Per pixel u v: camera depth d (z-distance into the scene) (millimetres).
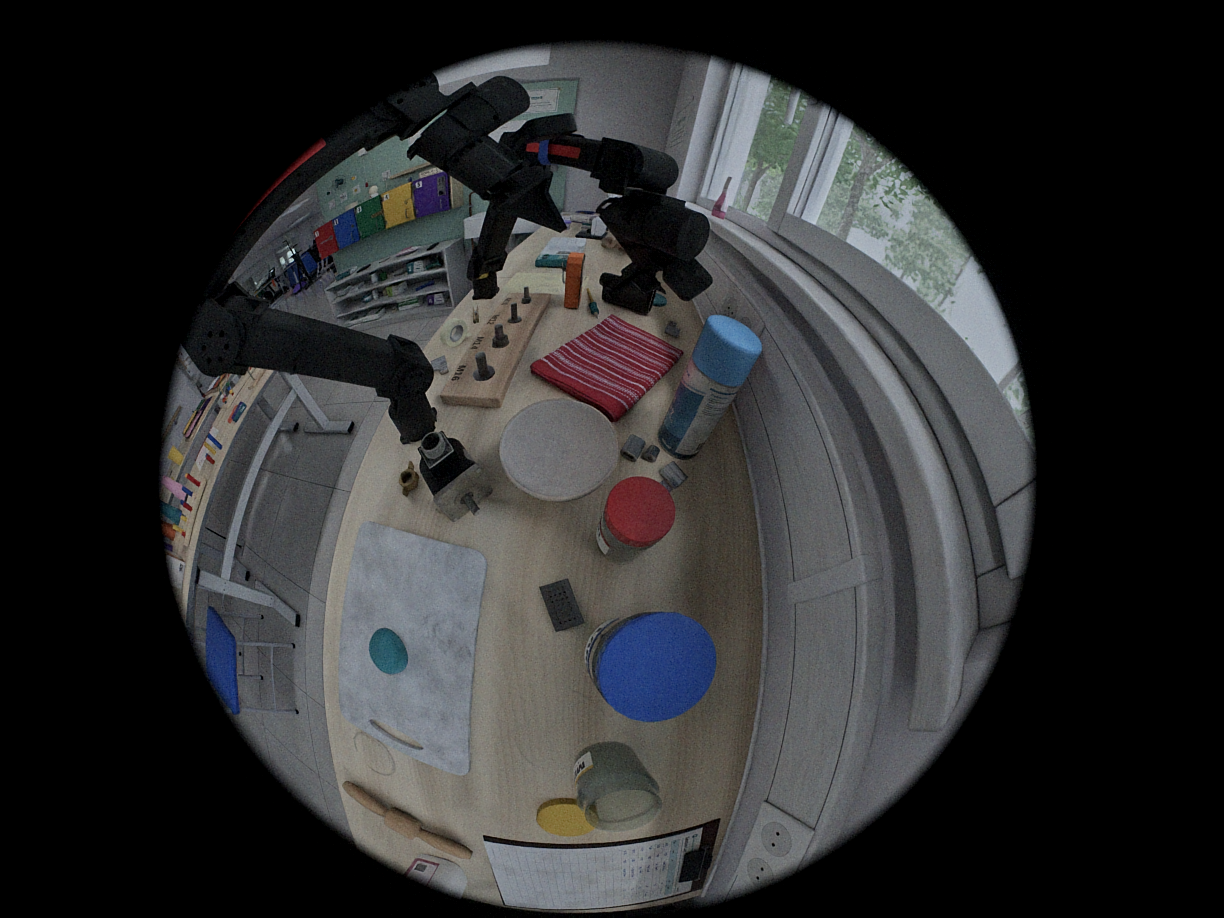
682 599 303
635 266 305
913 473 93
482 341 436
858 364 140
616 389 415
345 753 116
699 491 370
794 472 246
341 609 230
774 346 274
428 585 267
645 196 168
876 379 123
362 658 203
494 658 250
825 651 147
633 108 487
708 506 362
